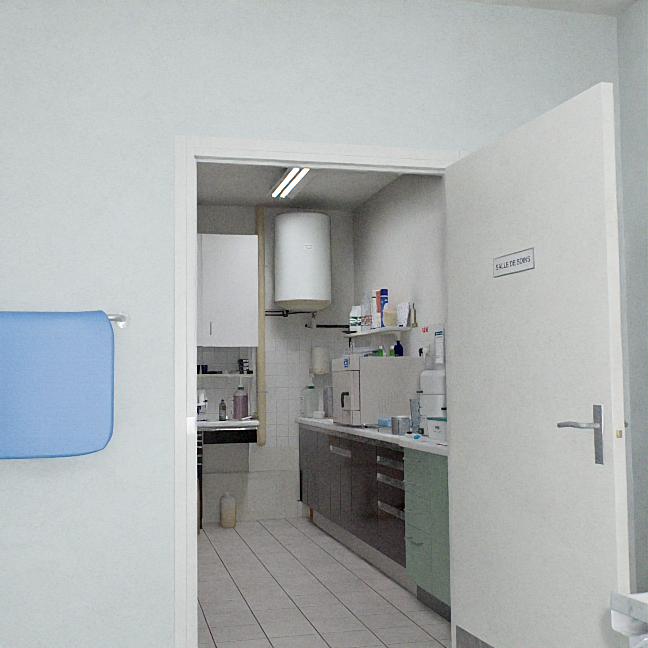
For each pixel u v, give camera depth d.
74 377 2.984
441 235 5.738
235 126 3.283
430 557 4.280
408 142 3.449
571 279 2.598
